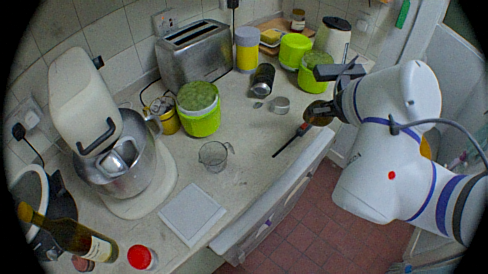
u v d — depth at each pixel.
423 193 0.207
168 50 0.603
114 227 0.460
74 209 0.440
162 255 0.432
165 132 0.628
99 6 0.464
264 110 0.711
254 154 0.611
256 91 0.748
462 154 1.011
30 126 0.415
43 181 0.349
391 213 0.223
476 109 1.089
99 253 0.339
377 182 0.227
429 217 0.203
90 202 0.493
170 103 0.633
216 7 0.822
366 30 0.836
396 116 0.233
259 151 0.617
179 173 0.570
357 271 1.103
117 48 0.611
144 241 0.448
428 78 0.220
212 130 0.628
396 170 0.222
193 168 0.580
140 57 0.708
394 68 0.248
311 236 1.282
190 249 0.448
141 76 0.750
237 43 0.723
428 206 0.203
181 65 0.636
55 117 0.239
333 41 0.709
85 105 0.262
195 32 0.668
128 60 0.675
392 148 0.228
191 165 0.586
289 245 1.251
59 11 0.364
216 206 0.499
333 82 0.812
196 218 0.479
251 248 1.018
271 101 0.693
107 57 0.599
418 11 0.601
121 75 0.687
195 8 0.751
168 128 0.616
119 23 0.559
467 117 1.240
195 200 0.505
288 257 1.201
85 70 0.298
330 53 0.746
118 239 0.442
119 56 0.635
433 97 0.221
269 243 1.261
